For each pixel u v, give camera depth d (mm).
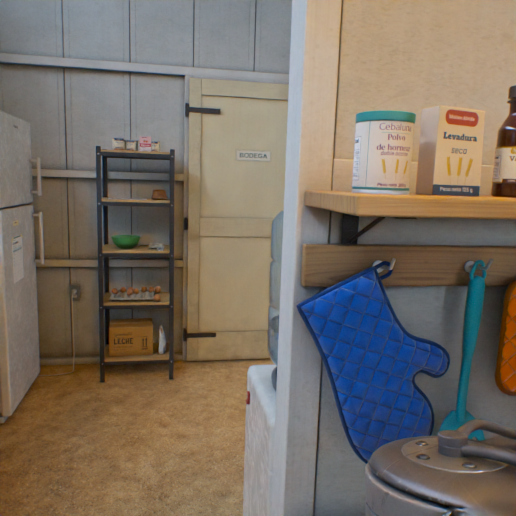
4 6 3297
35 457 2485
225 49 3593
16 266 2864
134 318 3797
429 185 599
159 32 3495
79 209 3594
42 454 2513
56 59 3361
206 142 3601
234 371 3690
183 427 2834
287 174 743
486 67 710
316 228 700
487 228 753
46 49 3384
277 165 3722
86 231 3628
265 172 3714
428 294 754
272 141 3685
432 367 710
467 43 699
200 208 3671
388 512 247
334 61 666
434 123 588
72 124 3492
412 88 696
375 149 555
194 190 3628
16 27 3330
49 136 3478
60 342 3726
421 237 736
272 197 3755
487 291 771
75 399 3142
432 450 275
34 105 3428
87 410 3000
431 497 232
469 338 724
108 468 2412
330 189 695
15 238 2844
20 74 3381
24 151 3020
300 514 772
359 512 796
